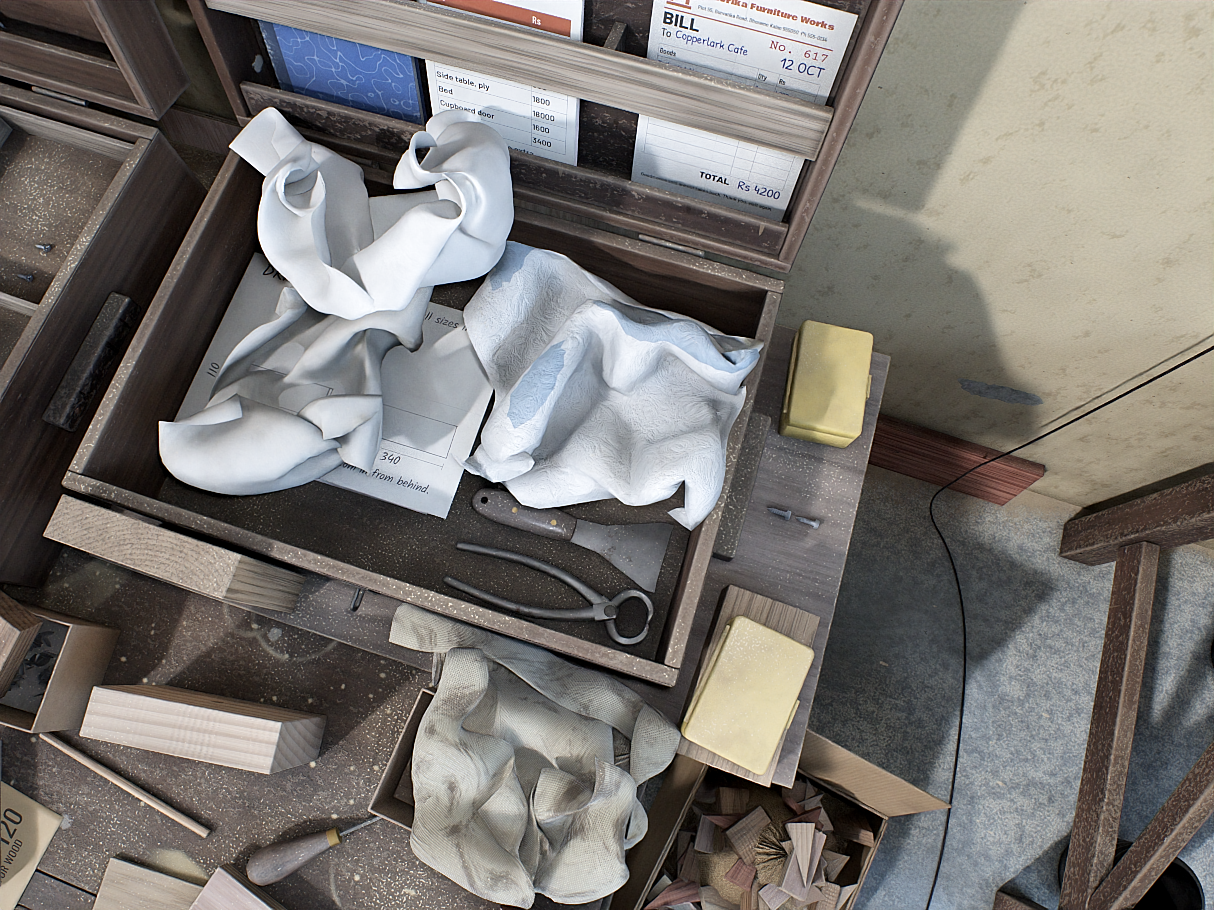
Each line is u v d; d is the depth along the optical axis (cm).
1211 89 68.0
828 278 117.5
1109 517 149.6
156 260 78.7
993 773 152.4
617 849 60.5
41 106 73.7
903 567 163.4
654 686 74.8
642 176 72.8
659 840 125.2
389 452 76.1
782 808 119.6
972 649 158.9
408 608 73.0
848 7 53.7
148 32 67.7
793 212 68.4
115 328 73.1
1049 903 145.9
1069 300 103.2
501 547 77.3
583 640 63.2
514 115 69.6
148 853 71.3
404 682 75.8
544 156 72.8
